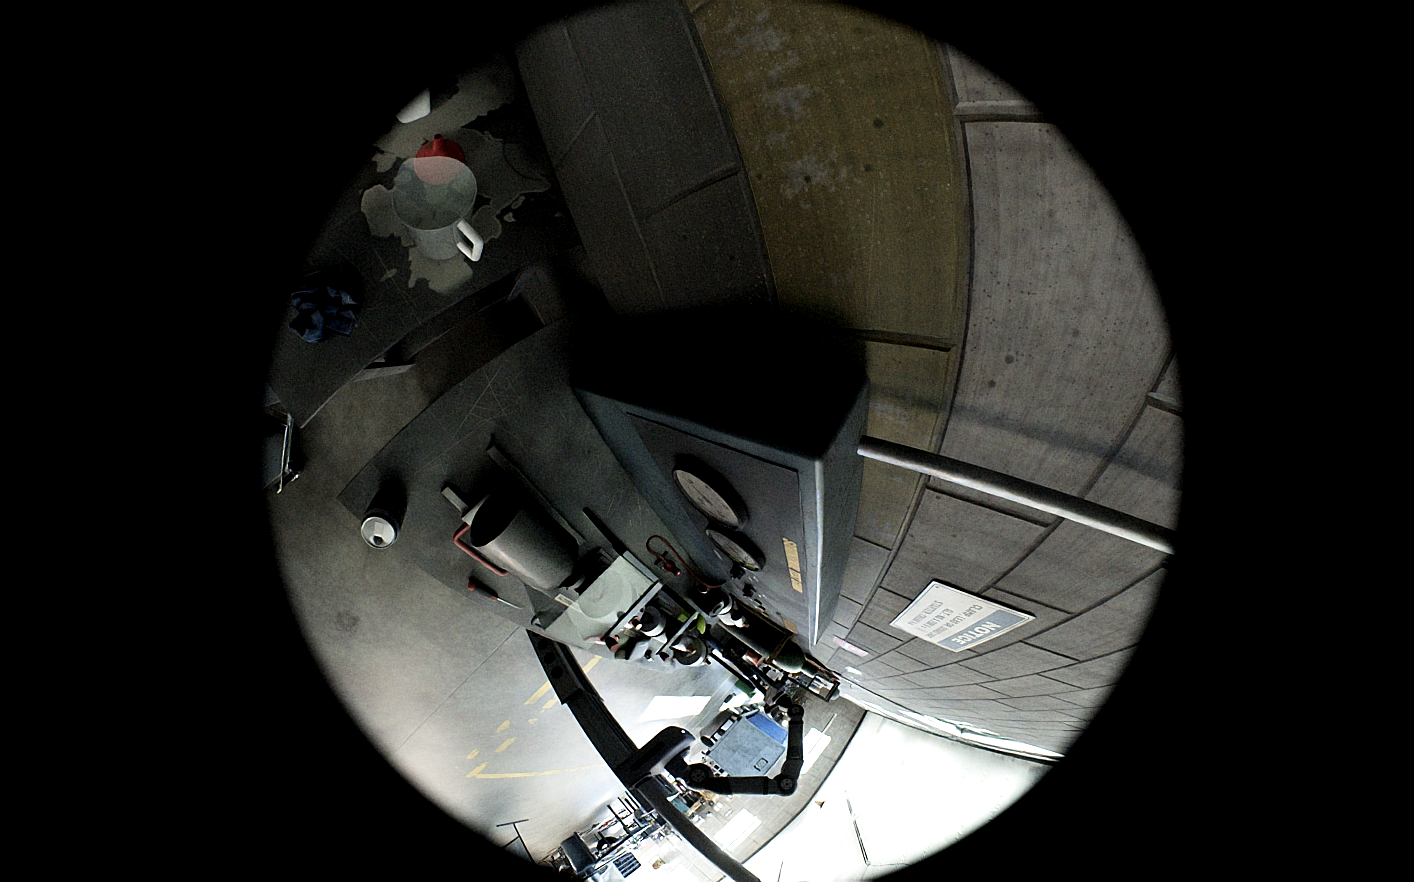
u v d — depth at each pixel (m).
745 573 0.542
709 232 0.277
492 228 0.296
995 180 0.085
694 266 0.328
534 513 0.384
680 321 0.420
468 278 0.301
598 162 0.268
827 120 0.124
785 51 0.085
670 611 0.901
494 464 0.424
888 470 0.341
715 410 0.268
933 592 0.419
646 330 0.495
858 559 0.538
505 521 0.331
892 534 0.414
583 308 0.482
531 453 0.479
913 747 3.332
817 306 0.265
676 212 0.279
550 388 0.480
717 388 0.303
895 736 4.560
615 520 0.677
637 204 0.299
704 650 0.968
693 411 0.278
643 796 0.386
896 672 1.002
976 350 0.179
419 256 0.223
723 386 0.302
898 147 0.113
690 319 0.403
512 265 0.351
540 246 0.374
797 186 0.185
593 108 0.196
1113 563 0.124
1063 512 0.128
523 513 0.359
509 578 0.474
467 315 0.656
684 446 0.311
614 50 0.116
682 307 0.396
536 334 0.429
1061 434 0.148
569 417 0.526
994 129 0.059
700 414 0.269
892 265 0.188
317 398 0.148
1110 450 0.110
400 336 0.243
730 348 0.393
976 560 0.309
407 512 0.297
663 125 0.190
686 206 0.266
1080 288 0.083
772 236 0.238
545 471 0.510
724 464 0.275
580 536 0.584
